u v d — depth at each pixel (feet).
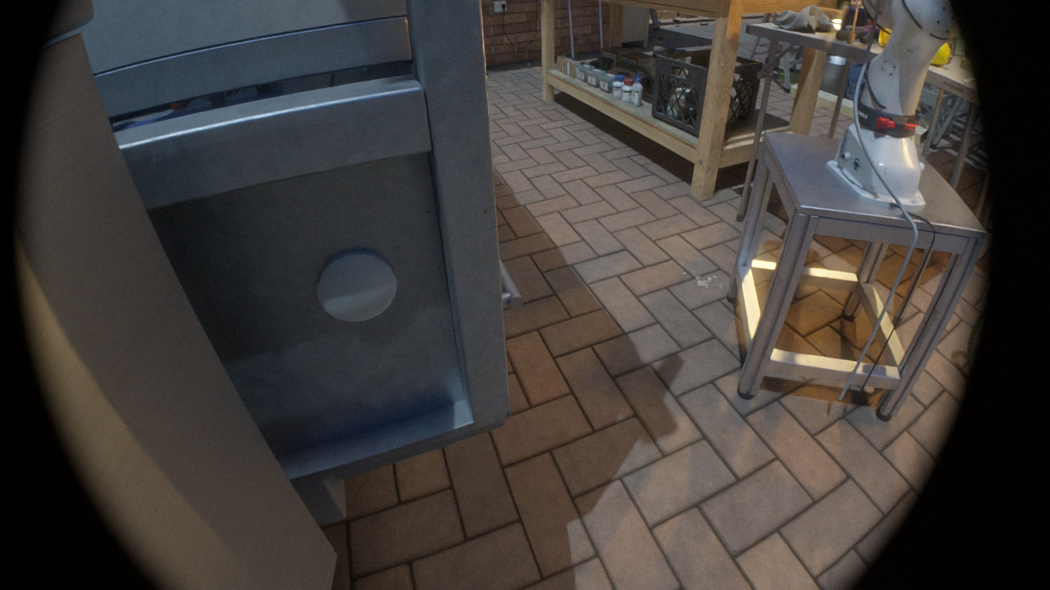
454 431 1.317
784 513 2.521
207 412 0.715
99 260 0.516
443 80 0.837
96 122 0.520
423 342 1.235
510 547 2.542
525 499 2.797
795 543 2.347
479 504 2.786
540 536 2.588
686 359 3.687
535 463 3.011
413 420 1.343
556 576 2.384
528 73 12.981
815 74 5.653
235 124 0.743
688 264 4.797
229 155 0.762
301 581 0.944
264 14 0.869
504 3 12.833
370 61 0.987
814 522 2.430
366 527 2.673
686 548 2.438
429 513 2.746
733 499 2.653
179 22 0.815
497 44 13.490
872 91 2.481
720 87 5.179
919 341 2.581
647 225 5.522
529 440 3.164
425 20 0.777
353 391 1.230
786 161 2.978
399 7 0.956
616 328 4.061
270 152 0.786
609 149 7.686
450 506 2.781
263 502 0.848
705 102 5.453
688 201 5.969
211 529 0.667
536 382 3.607
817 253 4.780
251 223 0.921
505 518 2.697
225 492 0.728
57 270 0.442
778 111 8.998
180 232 0.873
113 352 0.524
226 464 0.746
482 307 1.129
